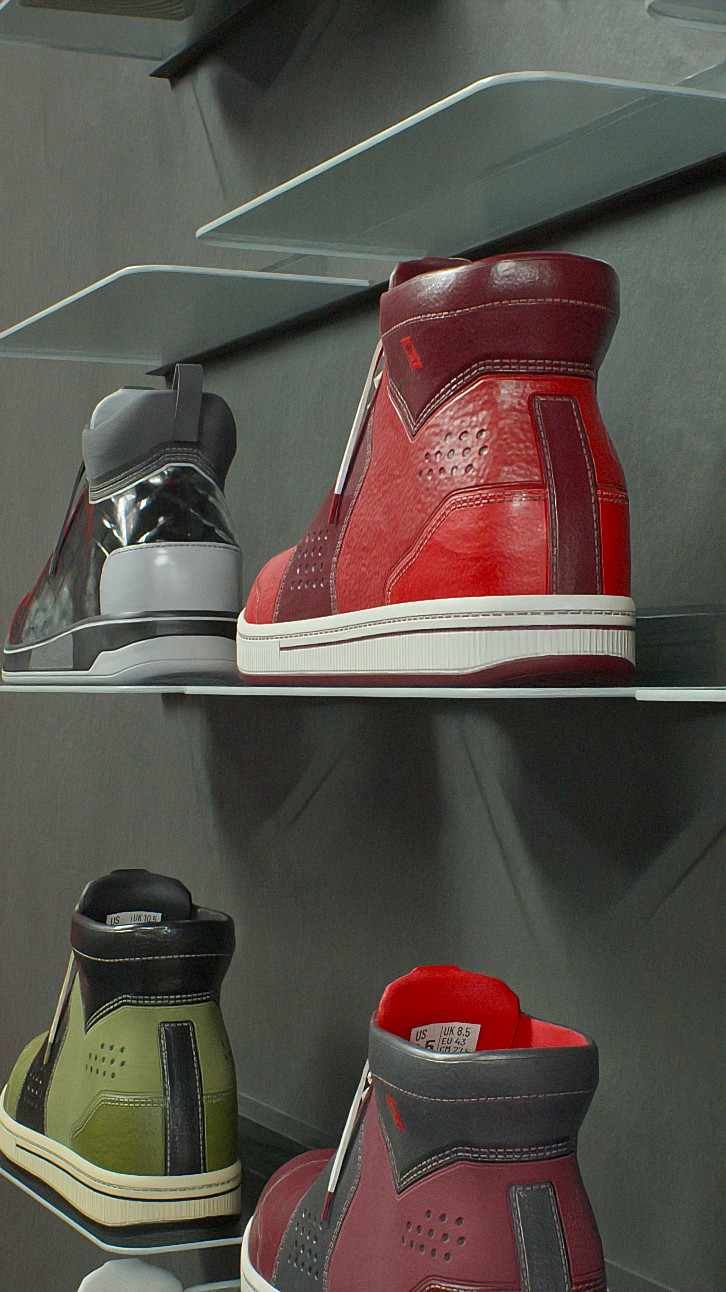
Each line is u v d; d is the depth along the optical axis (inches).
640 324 37.05
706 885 34.97
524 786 40.38
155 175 59.46
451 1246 31.25
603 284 31.62
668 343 36.26
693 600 35.45
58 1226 65.66
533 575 30.68
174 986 44.77
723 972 34.50
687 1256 35.27
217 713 54.55
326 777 48.47
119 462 45.50
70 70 66.66
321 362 49.13
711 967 34.80
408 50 45.37
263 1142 49.92
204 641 44.49
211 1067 44.67
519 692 29.81
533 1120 31.27
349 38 48.07
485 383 31.56
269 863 51.34
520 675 30.71
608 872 37.66
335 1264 34.80
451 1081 31.23
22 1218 69.08
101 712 62.84
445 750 43.29
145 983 44.64
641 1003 36.64
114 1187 44.26
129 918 48.28
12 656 51.15
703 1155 34.91
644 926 36.60
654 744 36.42
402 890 44.92
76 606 47.21
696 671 34.34
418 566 32.13
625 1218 36.97
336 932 47.84
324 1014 48.34
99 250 63.77
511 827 40.80
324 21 49.32
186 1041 44.64
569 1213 31.40
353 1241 34.23
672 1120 35.73
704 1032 34.94
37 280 69.44
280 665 36.66
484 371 31.55
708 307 35.21
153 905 48.32
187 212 57.14
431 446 32.09
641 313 37.03
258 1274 37.76
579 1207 31.62
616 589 31.20
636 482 37.07
